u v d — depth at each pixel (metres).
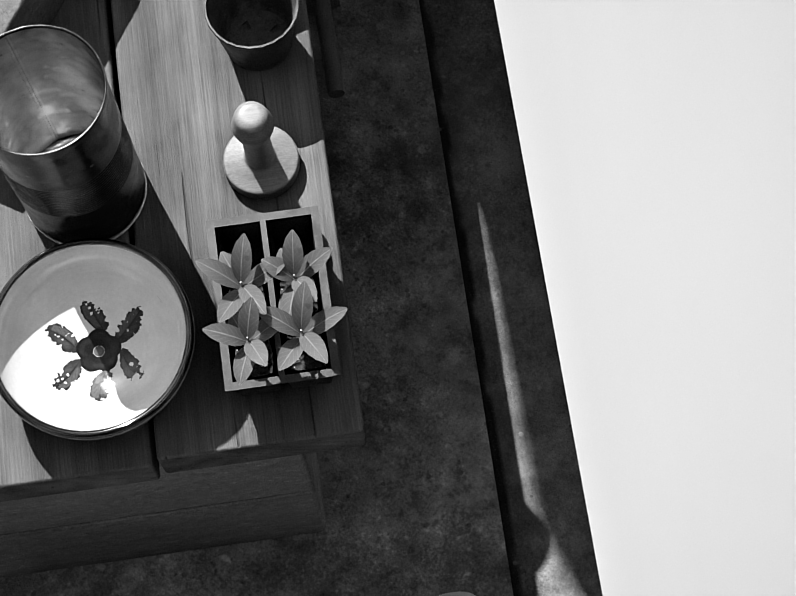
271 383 1.421
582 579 1.873
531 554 1.882
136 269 1.474
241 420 1.466
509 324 1.957
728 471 0.678
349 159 2.017
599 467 1.064
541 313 1.960
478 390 1.935
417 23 2.065
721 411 0.675
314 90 1.552
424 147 2.020
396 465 1.912
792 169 0.519
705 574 0.760
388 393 1.936
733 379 0.644
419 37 2.060
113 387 1.464
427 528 1.892
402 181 2.008
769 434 0.599
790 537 0.591
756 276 0.584
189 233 1.515
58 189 1.389
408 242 1.986
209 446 1.460
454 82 2.043
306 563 1.882
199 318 1.492
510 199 2.000
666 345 0.773
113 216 1.476
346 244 1.987
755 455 0.626
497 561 1.880
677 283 0.726
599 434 1.042
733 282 0.620
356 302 1.967
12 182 1.409
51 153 1.324
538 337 1.952
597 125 0.876
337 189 2.006
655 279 0.776
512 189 2.003
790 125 0.514
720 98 0.598
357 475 1.909
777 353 0.571
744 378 0.626
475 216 1.994
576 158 0.967
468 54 2.053
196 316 1.493
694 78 0.635
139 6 1.578
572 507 1.896
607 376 0.972
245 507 1.723
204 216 1.519
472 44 2.056
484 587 1.872
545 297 1.965
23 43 1.373
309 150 1.536
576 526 1.890
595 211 0.925
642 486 0.903
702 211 0.655
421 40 2.059
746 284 0.601
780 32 0.510
